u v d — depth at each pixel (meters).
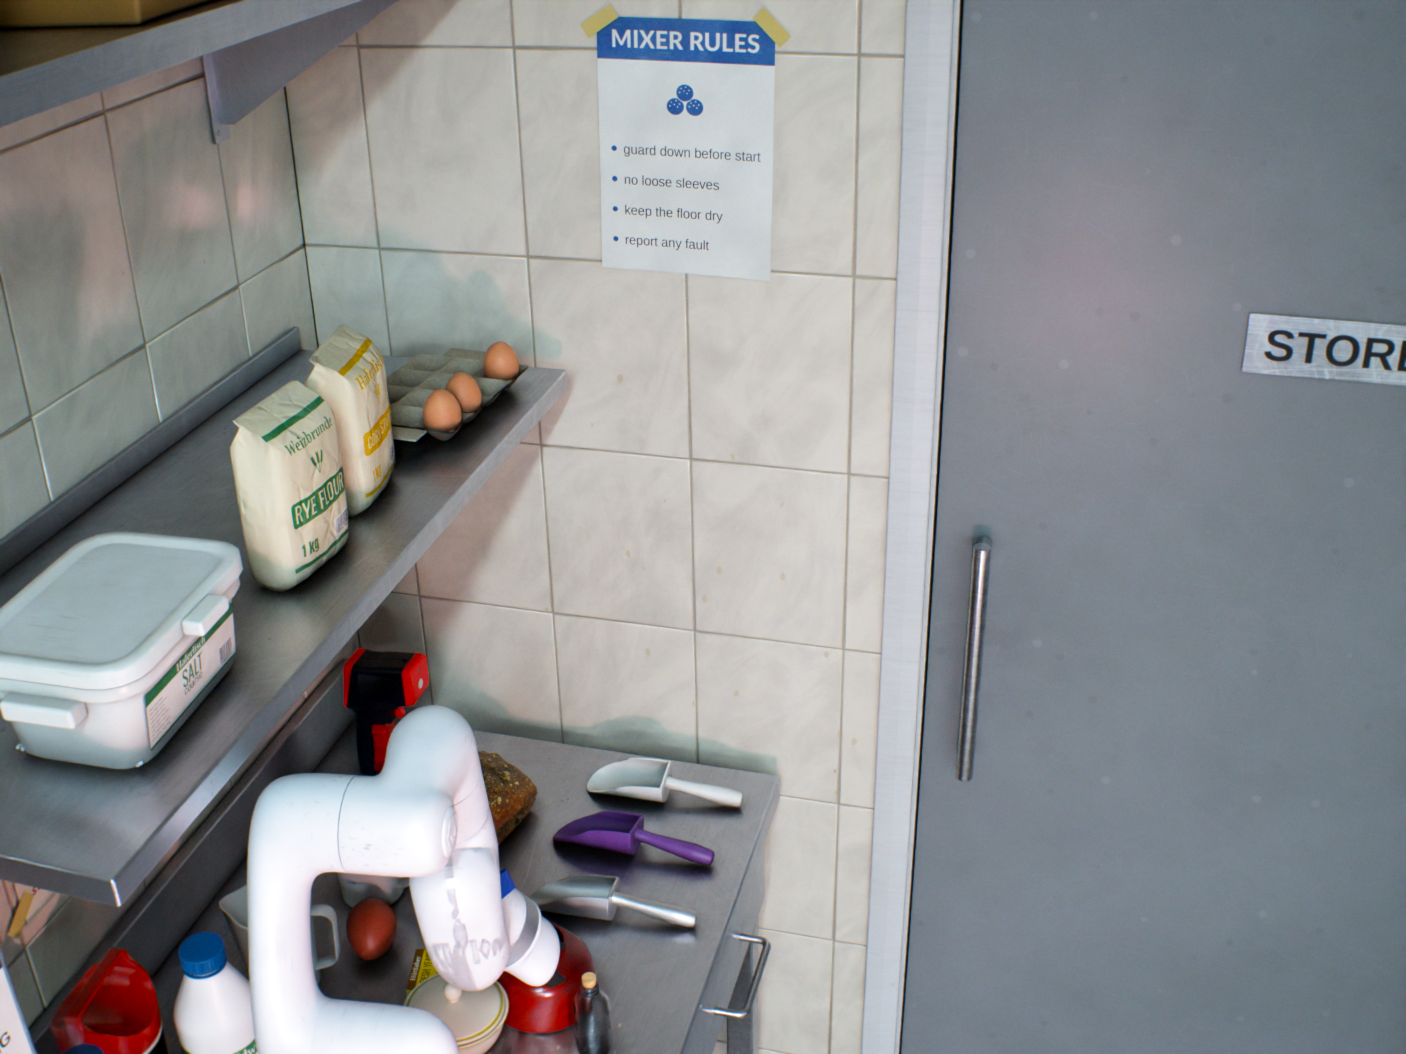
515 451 1.967
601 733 2.137
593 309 1.845
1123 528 1.781
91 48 1.010
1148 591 1.808
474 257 1.859
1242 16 1.495
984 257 1.683
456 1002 1.547
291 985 1.224
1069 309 1.682
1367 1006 1.988
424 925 1.321
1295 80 1.508
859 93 1.639
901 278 1.705
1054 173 1.620
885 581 1.885
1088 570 1.818
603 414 1.906
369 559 1.404
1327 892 1.925
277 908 1.208
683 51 1.669
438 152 1.809
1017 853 2.033
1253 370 1.651
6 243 1.370
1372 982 1.968
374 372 1.473
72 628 1.107
